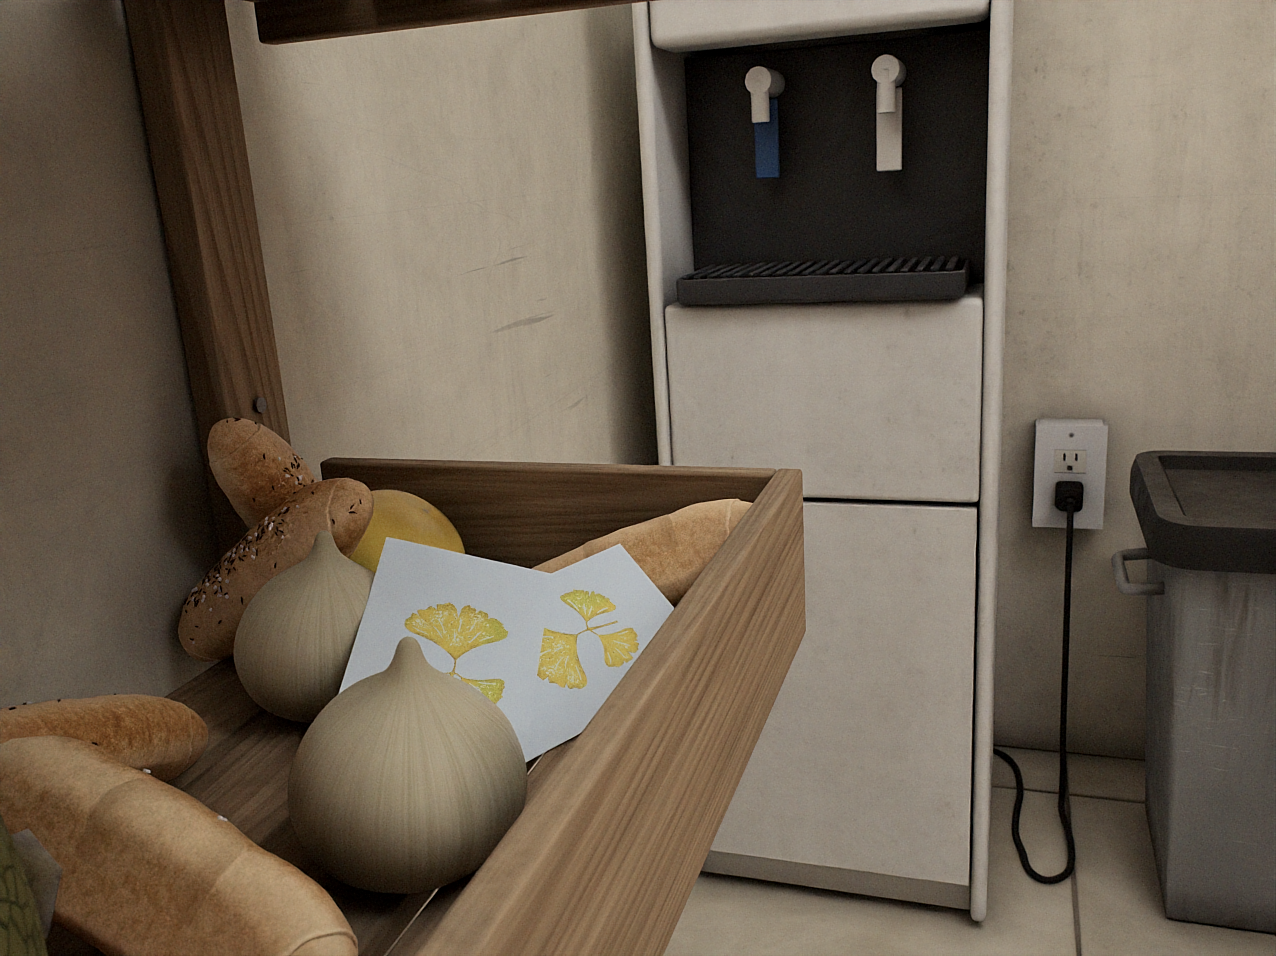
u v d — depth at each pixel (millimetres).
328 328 637
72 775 302
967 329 931
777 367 992
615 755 278
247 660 433
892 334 952
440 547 513
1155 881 1144
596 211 1038
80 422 469
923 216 1022
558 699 435
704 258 1097
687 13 933
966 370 941
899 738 1053
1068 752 1412
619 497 542
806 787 1100
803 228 1059
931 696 1031
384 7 511
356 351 665
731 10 921
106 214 479
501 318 852
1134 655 1339
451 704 333
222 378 521
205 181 506
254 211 539
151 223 504
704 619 357
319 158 624
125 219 490
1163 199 1195
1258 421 1225
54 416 456
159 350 511
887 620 1025
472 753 326
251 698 478
